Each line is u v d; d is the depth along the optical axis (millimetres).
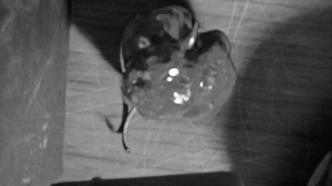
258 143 391
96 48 397
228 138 393
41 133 368
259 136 390
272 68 386
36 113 359
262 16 384
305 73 384
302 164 389
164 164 399
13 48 325
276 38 384
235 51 387
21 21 331
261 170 392
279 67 385
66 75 396
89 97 401
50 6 363
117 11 394
